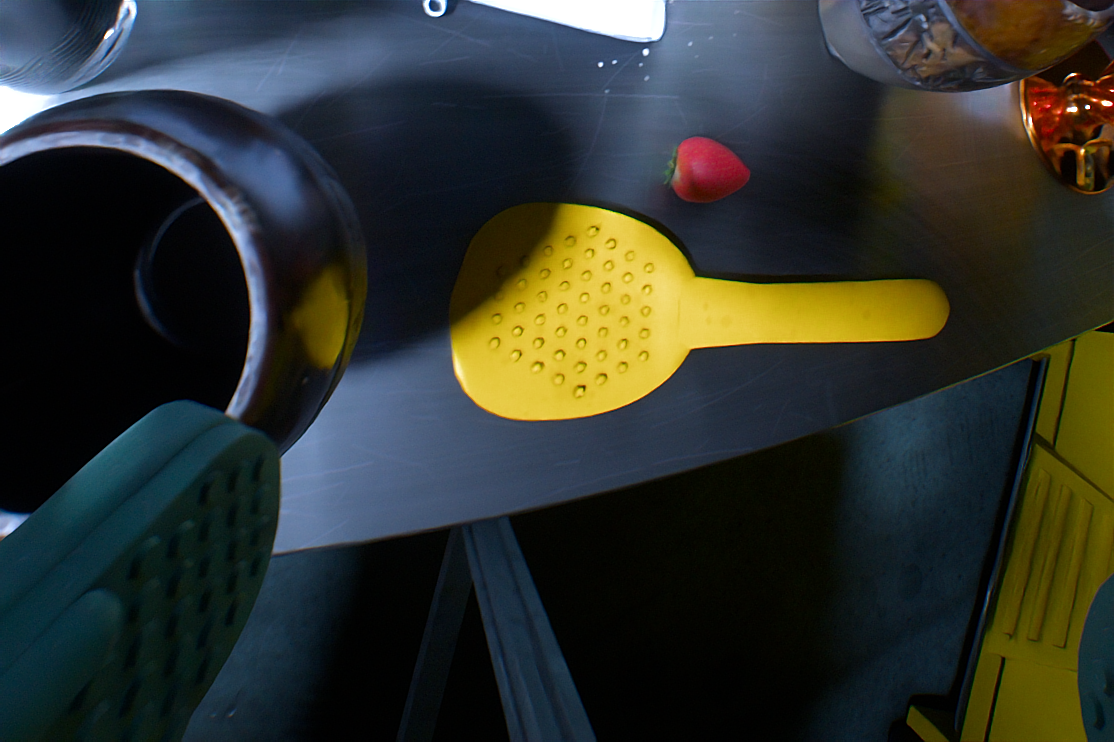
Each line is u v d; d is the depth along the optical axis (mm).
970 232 288
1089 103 322
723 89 263
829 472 1024
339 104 209
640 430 213
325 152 203
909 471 1076
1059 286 299
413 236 206
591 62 246
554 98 236
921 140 292
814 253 256
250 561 57
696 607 885
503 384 195
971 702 846
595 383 207
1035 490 919
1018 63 211
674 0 266
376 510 177
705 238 242
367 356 190
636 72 251
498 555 564
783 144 265
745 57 271
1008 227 298
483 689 754
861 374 248
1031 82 324
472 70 229
